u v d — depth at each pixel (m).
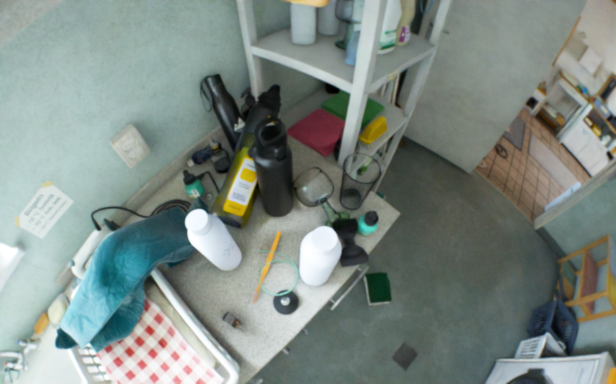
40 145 0.337
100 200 0.569
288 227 0.636
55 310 0.546
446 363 1.204
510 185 1.684
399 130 0.990
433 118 1.572
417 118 1.672
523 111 2.181
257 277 0.589
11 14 0.113
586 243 1.027
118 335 0.449
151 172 0.661
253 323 0.546
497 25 0.691
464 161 1.676
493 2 0.591
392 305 1.386
